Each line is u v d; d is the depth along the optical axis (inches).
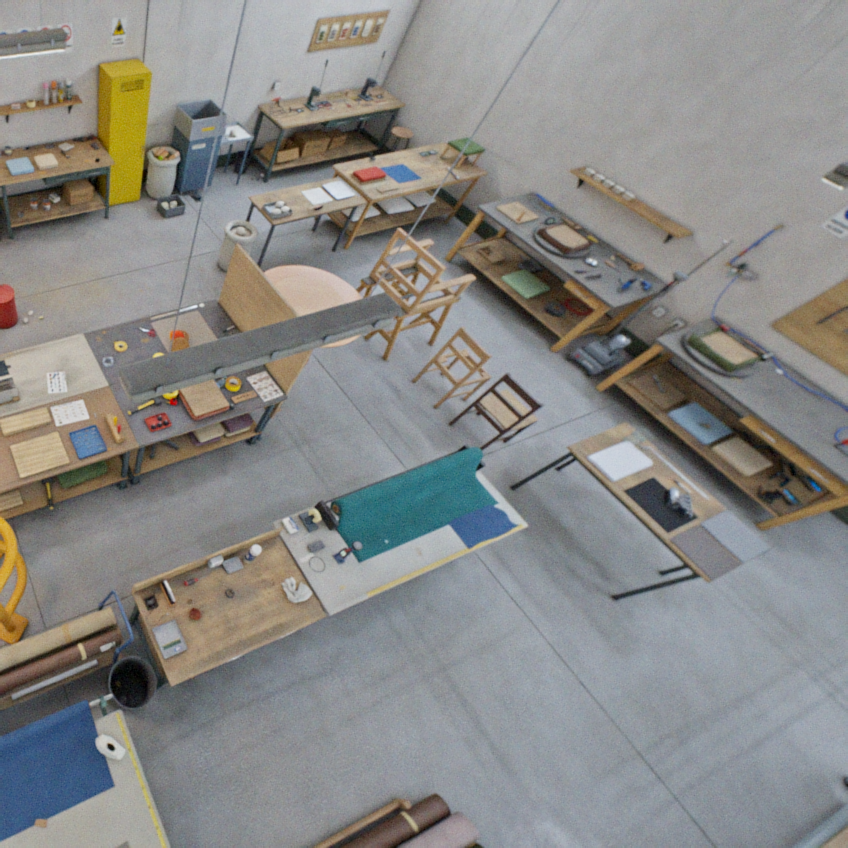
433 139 294.57
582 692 155.86
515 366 231.06
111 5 225.99
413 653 160.76
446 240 282.86
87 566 173.40
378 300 81.91
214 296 251.51
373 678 156.35
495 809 138.83
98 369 179.38
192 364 73.08
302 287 209.86
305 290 208.88
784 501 186.66
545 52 234.01
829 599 174.49
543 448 206.21
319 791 139.94
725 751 148.15
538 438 208.93
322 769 142.81
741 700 155.90
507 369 229.88
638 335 232.63
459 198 290.55
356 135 330.63
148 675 142.70
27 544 177.16
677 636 166.07
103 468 181.33
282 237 280.02
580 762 145.56
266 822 135.79
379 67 289.47
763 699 156.24
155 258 266.68
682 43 193.99
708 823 138.47
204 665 124.60
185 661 124.99
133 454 188.91
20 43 137.30
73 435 163.37
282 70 281.71
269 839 133.81
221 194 301.82
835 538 187.48
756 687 158.10
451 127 283.13
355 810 137.81
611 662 160.97
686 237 208.53
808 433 175.09
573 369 231.06
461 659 160.17
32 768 113.40
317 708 151.31
